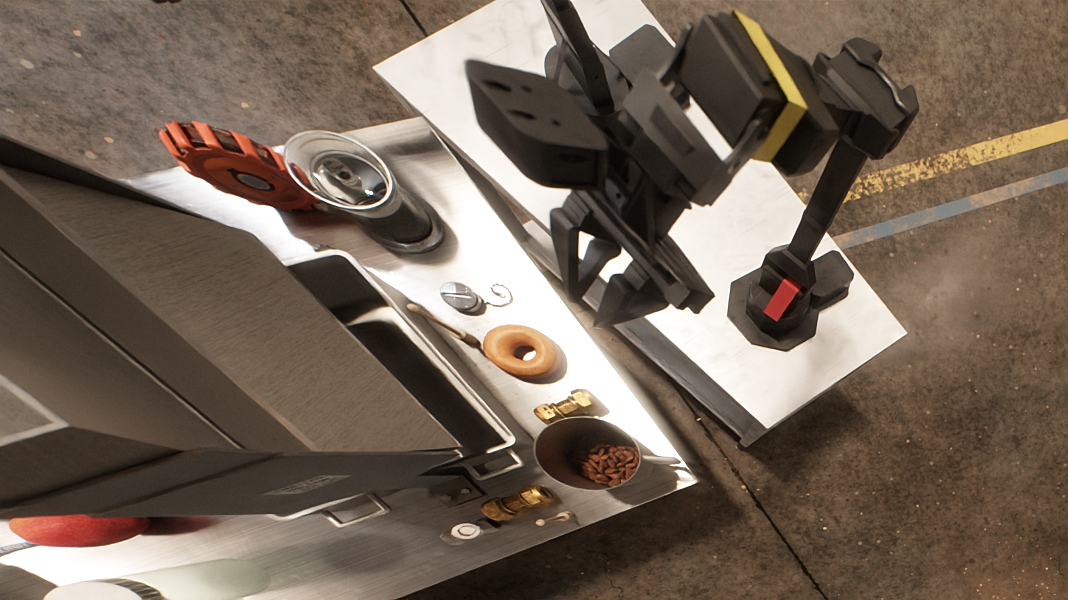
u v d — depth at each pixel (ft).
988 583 6.129
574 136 0.578
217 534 1.719
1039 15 4.321
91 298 0.901
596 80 1.758
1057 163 4.781
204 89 2.929
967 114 4.375
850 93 1.060
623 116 0.667
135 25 2.779
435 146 1.603
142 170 2.945
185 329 1.022
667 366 3.602
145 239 1.030
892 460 5.173
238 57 2.934
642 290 0.915
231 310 1.114
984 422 5.401
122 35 2.775
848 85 1.052
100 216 0.980
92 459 0.747
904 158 4.315
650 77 0.628
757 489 4.789
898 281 4.624
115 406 0.767
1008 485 5.769
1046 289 5.156
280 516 1.555
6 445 0.631
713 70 0.640
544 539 2.071
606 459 1.886
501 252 1.739
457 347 1.780
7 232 0.848
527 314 1.818
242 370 1.081
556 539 4.329
